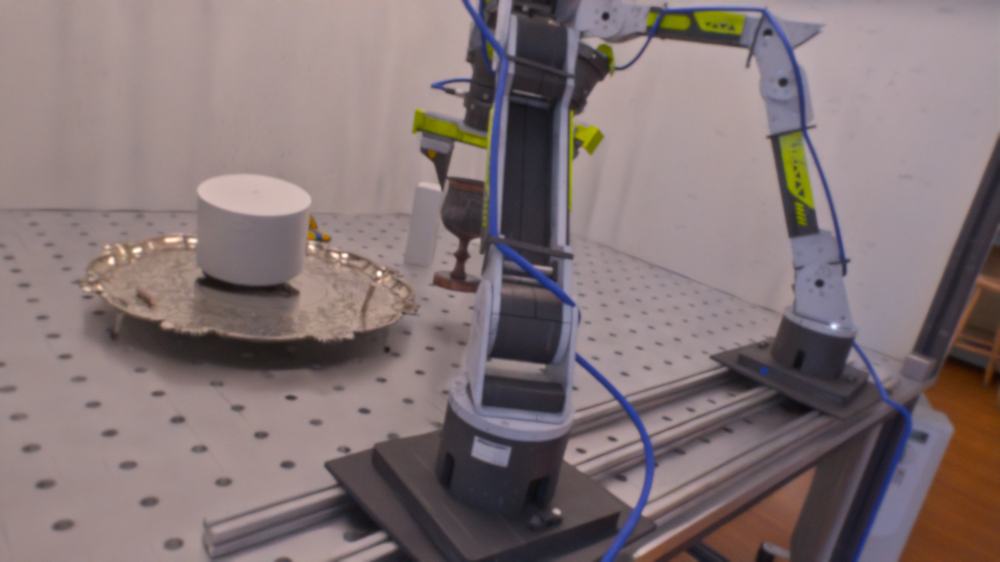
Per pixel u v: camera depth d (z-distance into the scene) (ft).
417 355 2.617
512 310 1.546
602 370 2.843
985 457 9.064
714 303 4.279
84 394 1.914
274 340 2.251
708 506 1.996
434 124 2.915
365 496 1.584
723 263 4.616
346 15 4.181
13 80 3.169
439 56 4.737
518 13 2.560
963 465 8.671
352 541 1.597
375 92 4.494
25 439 1.675
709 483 1.999
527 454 1.501
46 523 1.427
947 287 3.553
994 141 3.492
